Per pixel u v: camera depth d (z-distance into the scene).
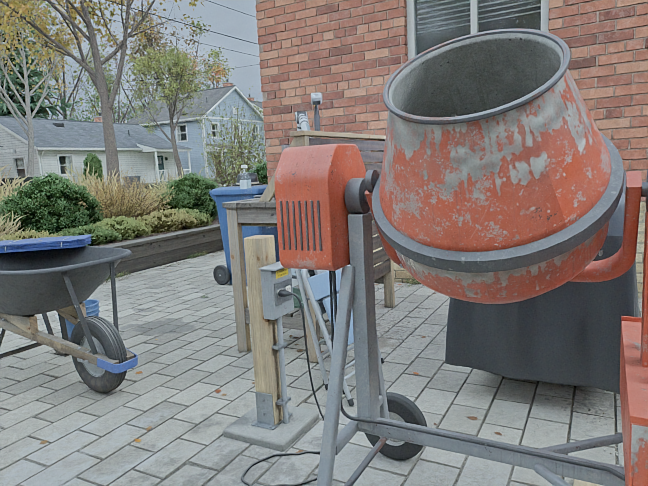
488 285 1.163
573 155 1.041
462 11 5.244
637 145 3.700
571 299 2.095
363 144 3.398
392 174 1.188
